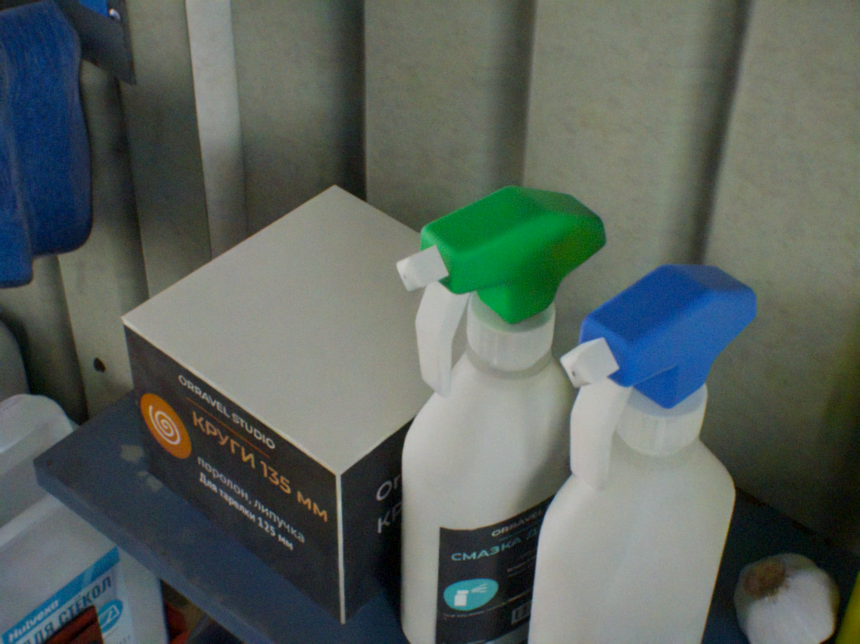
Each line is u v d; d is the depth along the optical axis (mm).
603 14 682
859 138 624
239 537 735
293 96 870
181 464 739
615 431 568
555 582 583
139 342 702
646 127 700
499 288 565
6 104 969
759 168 668
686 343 517
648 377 512
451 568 634
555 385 605
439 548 627
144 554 744
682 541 573
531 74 743
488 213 545
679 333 509
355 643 696
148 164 1020
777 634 669
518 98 764
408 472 618
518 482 609
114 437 794
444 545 625
